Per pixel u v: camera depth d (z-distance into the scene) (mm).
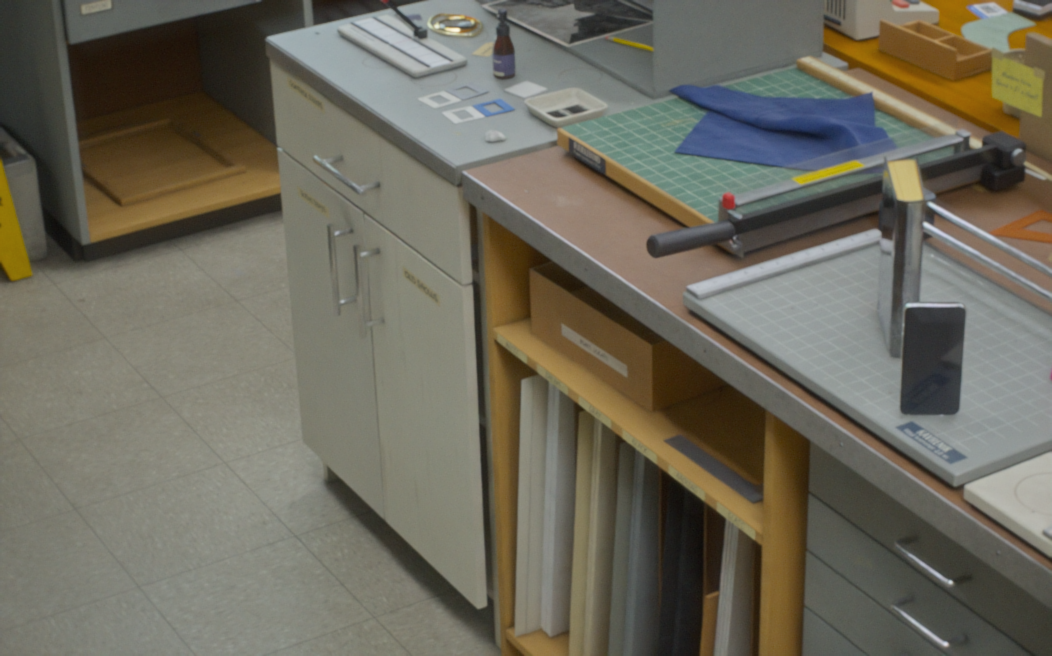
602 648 3652
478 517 3736
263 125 5589
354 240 3843
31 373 4766
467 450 3679
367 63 3809
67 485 4372
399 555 4134
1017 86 3411
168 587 4061
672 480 3348
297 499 4309
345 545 4167
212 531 4218
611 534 3530
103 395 4676
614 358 3319
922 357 2658
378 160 3674
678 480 3143
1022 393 2736
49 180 5228
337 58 3833
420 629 3931
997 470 2617
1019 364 2798
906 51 3747
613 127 3442
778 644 3066
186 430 4544
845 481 2847
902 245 2745
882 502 2789
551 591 3698
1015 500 2530
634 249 3169
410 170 3581
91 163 5496
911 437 2653
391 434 3930
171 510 4285
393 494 3995
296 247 4074
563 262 3217
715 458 3161
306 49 3875
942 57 3680
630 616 3485
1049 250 3133
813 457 2896
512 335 3490
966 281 2997
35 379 4743
